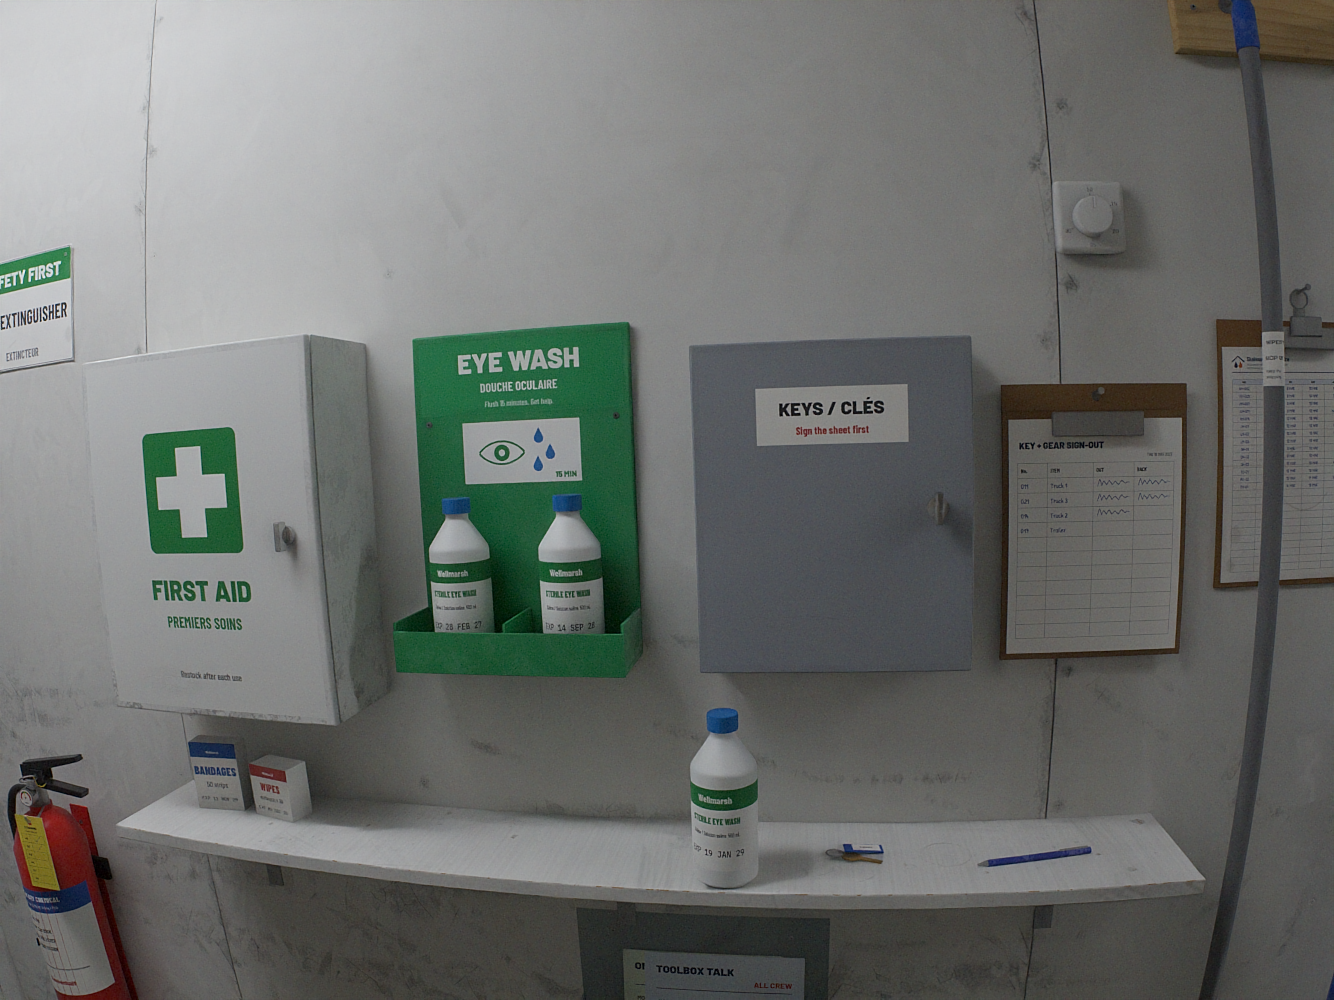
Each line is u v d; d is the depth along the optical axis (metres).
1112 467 0.930
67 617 1.200
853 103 0.937
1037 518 0.950
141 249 1.104
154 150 1.083
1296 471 0.898
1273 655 0.931
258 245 1.073
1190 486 0.927
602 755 1.078
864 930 1.052
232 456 0.955
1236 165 0.872
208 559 0.977
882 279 0.958
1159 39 0.868
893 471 0.895
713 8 0.947
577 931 1.116
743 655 0.944
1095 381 0.932
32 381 1.163
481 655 0.971
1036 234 0.923
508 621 0.979
